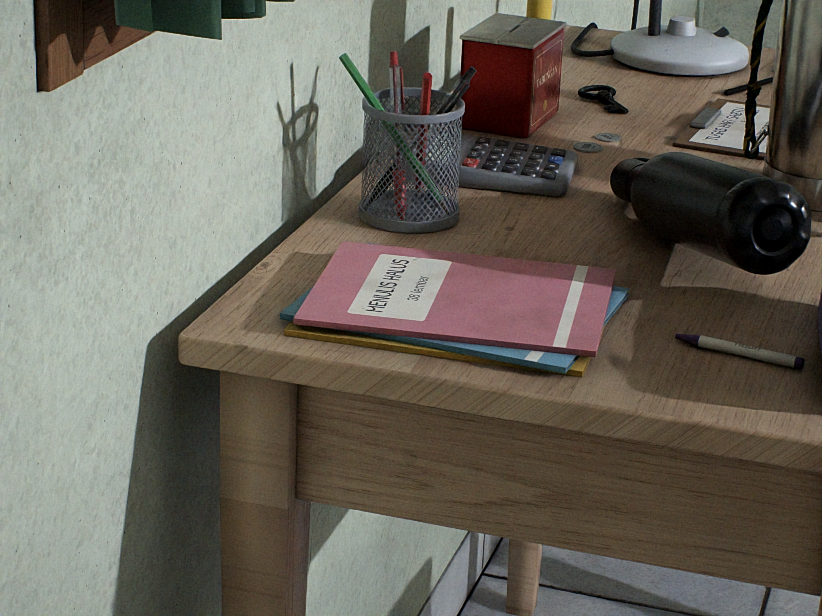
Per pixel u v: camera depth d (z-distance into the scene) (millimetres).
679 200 1472
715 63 2029
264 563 1420
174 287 1385
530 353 1320
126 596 1386
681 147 1801
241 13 1181
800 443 1235
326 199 1685
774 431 1243
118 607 1374
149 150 1307
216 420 1507
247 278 1451
